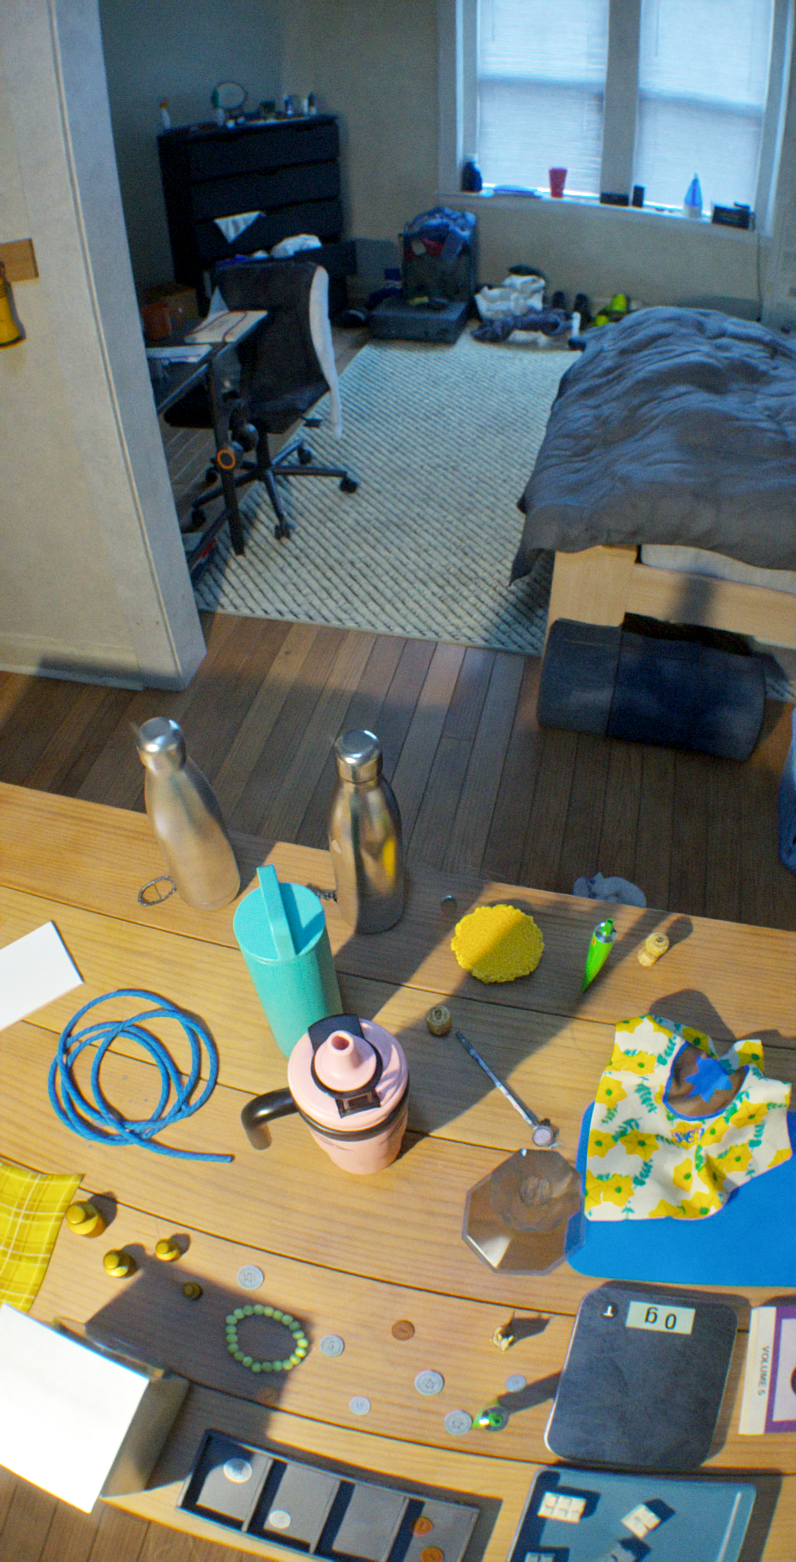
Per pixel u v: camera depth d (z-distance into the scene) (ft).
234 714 7.053
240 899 3.018
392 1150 2.274
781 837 5.922
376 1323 2.051
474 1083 2.552
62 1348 1.562
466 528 8.799
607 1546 1.532
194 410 7.896
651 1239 2.170
